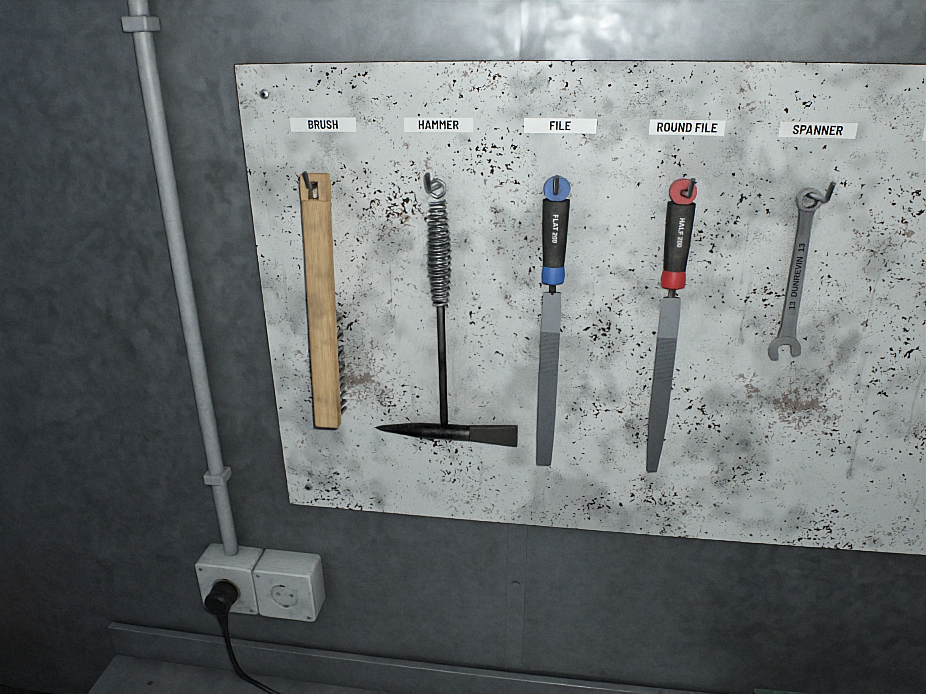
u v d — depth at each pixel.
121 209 0.795
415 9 0.664
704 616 0.903
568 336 0.753
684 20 0.633
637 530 0.840
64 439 0.948
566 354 0.762
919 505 0.770
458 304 0.757
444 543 0.919
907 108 0.615
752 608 0.887
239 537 0.970
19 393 0.928
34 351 0.896
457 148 0.691
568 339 0.754
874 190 0.647
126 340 0.867
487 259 0.732
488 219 0.715
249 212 0.773
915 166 0.633
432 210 0.694
